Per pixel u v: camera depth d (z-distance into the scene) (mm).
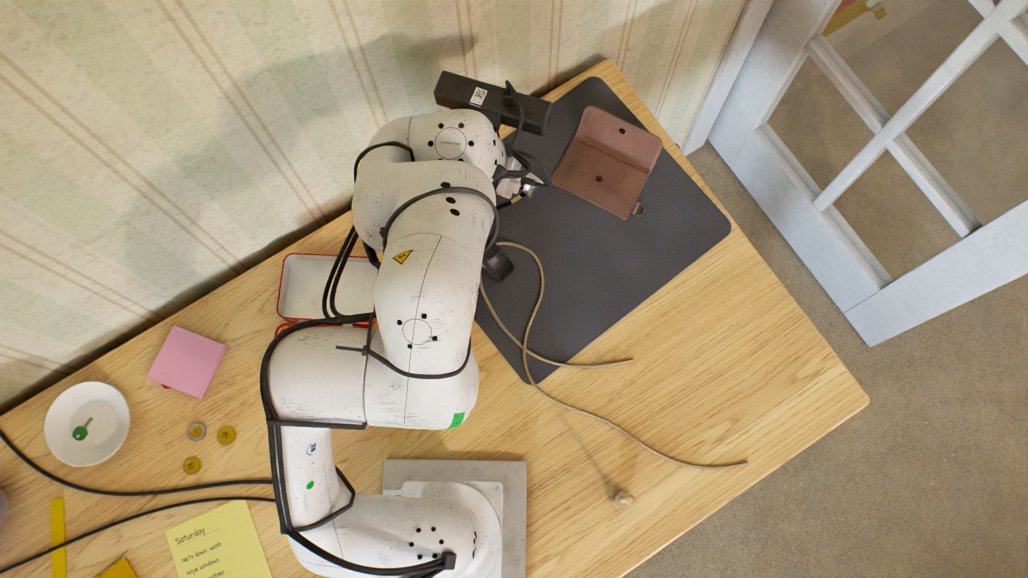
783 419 1079
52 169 769
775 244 1930
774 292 1124
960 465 1797
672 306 1120
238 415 1083
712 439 1073
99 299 1017
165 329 1113
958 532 1761
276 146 952
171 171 877
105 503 1054
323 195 1121
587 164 1162
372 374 647
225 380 1095
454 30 959
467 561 778
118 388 1092
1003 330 1875
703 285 1127
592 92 1202
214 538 1041
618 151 1171
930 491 1783
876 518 1769
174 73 753
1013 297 1895
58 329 1022
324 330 674
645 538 1041
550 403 1086
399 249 624
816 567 1743
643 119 1193
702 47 1471
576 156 1168
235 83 814
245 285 1129
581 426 1078
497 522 962
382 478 1061
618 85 1207
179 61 743
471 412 1083
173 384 1081
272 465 678
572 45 1167
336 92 928
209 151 885
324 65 872
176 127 820
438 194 674
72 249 895
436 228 638
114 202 867
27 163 744
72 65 677
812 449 1807
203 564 1033
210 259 1092
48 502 1055
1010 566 1743
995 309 1888
